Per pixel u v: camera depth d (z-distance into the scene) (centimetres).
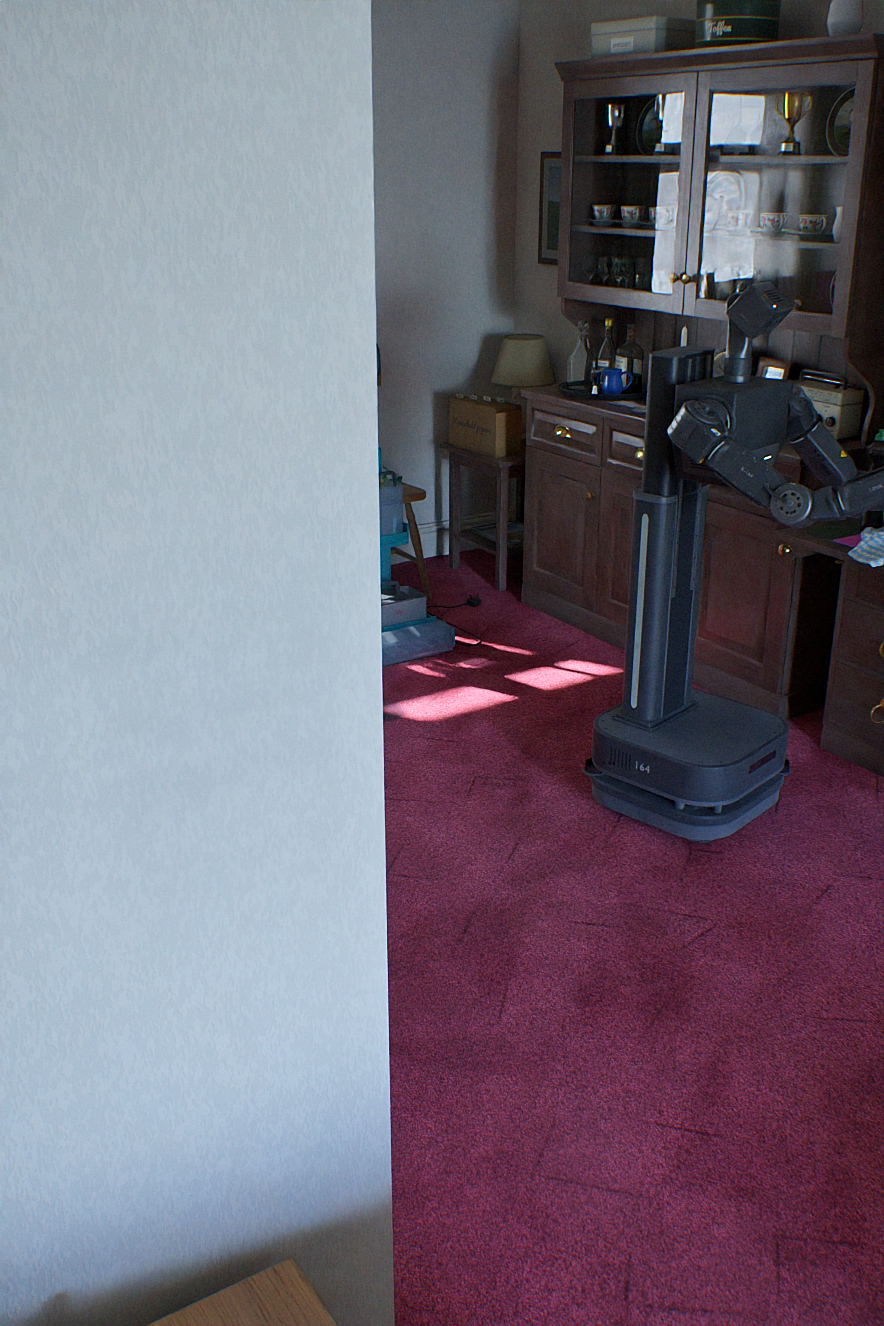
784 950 283.8
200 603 109.6
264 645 114.4
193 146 96.8
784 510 273.4
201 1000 123.1
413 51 485.6
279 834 121.9
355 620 118.9
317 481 112.0
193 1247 132.8
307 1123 136.1
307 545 113.5
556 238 511.4
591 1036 255.9
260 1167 134.4
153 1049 121.8
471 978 274.2
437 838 331.1
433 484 554.6
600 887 308.7
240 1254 136.9
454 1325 191.4
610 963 279.4
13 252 92.2
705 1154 225.0
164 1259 131.2
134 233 96.5
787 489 273.2
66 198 93.0
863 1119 233.0
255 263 102.5
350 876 128.4
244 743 116.5
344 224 105.6
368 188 105.8
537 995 268.6
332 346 108.6
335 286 107.0
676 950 283.9
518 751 379.9
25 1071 114.8
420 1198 215.4
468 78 501.9
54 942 112.2
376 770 125.9
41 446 97.8
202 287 100.8
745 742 328.1
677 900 303.2
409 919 295.7
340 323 108.4
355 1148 141.4
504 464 498.2
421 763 372.3
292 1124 134.9
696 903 302.0
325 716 120.5
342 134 103.0
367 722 123.4
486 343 546.4
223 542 108.9
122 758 110.2
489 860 320.7
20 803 106.3
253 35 96.5
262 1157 134.1
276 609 113.9
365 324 109.7
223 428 105.6
